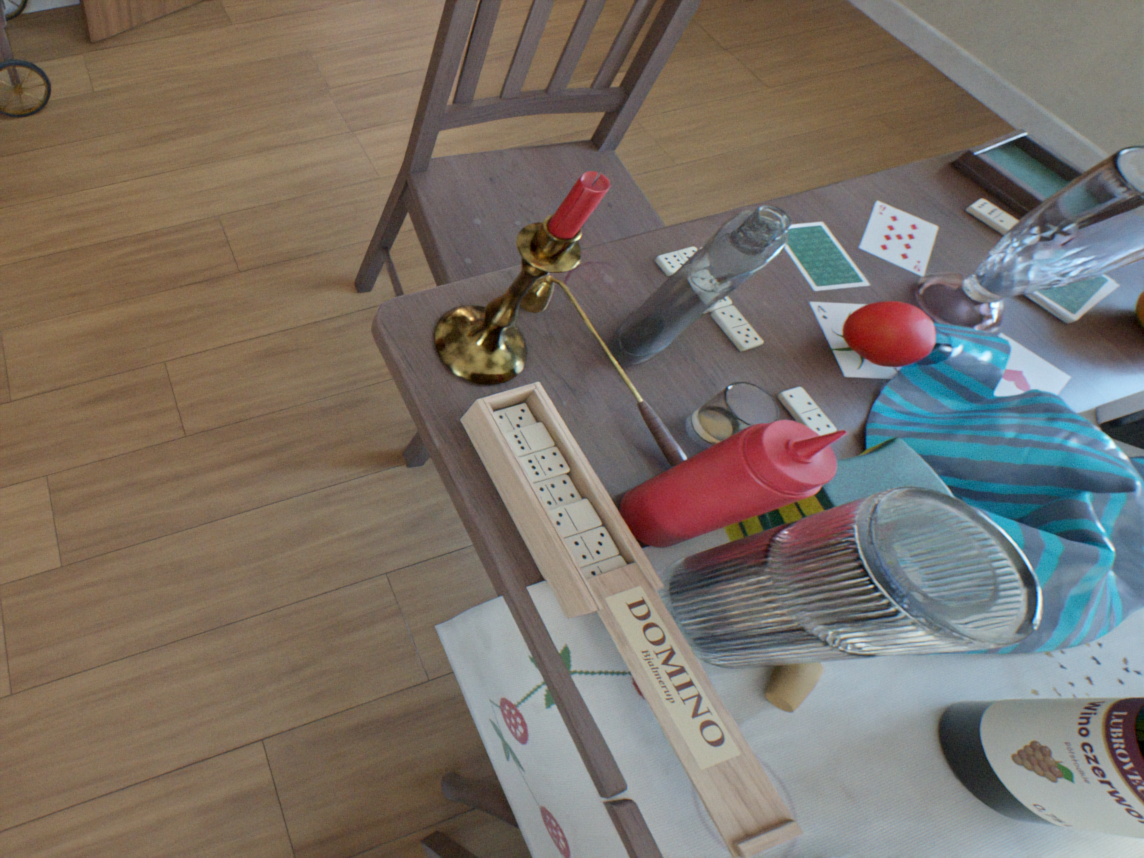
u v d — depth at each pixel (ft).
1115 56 5.514
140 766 3.651
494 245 3.635
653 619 1.606
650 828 1.511
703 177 5.886
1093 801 1.310
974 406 2.023
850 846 1.491
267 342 5.039
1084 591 1.575
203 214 5.697
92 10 6.573
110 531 4.312
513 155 3.986
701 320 2.214
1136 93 5.454
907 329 1.949
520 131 6.200
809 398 2.036
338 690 3.835
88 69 6.692
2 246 5.530
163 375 4.898
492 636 1.844
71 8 7.219
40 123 6.289
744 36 6.904
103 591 4.122
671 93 6.459
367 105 6.395
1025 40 5.999
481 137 6.162
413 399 2.079
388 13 7.143
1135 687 1.649
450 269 3.553
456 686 3.842
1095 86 5.661
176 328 5.106
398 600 4.085
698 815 1.510
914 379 2.038
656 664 1.555
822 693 1.647
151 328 5.108
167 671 3.891
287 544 4.263
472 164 3.950
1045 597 1.596
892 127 6.197
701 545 1.833
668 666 1.553
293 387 4.842
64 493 4.444
